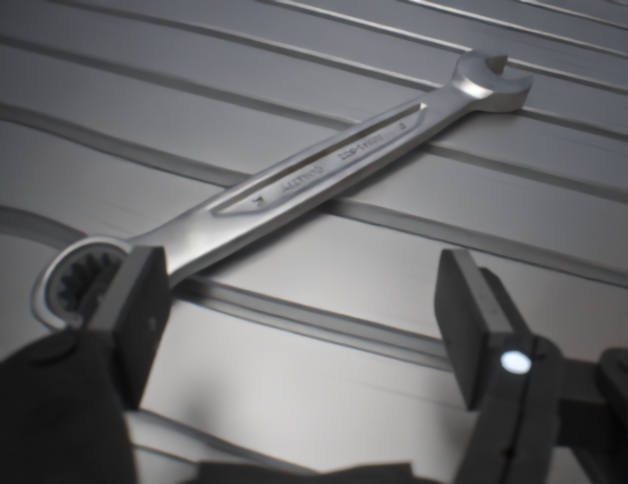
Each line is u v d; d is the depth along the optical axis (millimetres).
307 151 201
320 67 268
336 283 172
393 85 269
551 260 205
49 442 53
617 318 184
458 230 203
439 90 254
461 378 108
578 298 188
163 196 185
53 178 177
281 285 168
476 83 259
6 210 163
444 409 147
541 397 80
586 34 365
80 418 55
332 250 182
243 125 222
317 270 175
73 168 183
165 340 144
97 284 95
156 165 207
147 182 188
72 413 60
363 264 180
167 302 114
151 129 209
